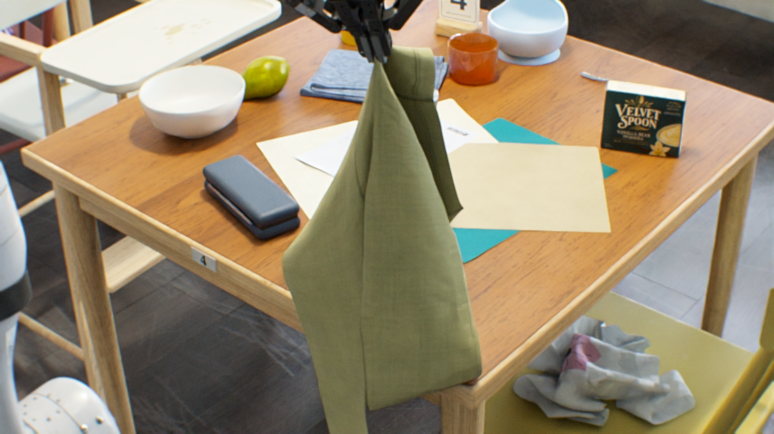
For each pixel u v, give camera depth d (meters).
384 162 1.058
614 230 1.386
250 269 1.326
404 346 1.117
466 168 1.509
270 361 2.331
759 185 2.892
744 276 2.556
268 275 1.316
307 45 1.850
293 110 1.658
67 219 1.628
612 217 1.411
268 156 1.545
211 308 2.482
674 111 1.496
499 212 1.420
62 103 1.939
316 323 1.219
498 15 1.833
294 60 1.802
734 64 3.511
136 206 1.444
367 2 0.957
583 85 1.720
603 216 1.412
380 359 1.121
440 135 1.096
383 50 1.022
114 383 1.800
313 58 1.808
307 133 1.597
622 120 1.523
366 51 1.019
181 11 2.012
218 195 1.438
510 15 1.847
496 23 1.832
